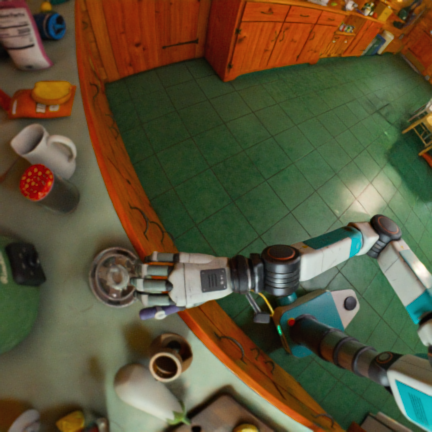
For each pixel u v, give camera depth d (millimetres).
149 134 1265
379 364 418
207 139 1473
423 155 2845
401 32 4948
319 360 1032
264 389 289
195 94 1608
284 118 1931
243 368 314
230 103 1732
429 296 314
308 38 2044
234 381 277
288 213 1494
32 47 258
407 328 1402
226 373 281
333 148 2030
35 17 276
